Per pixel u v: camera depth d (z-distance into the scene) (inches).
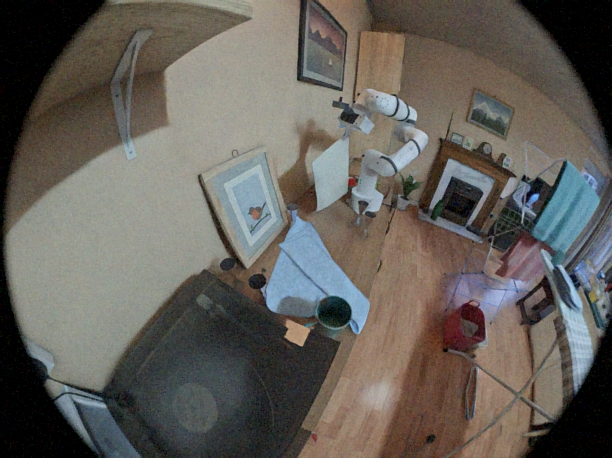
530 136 33.83
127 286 9.20
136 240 9.67
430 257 61.65
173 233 13.12
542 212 16.02
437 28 26.21
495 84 32.45
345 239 25.75
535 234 18.37
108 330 7.01
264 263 21.76
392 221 78.42
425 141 21.23
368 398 27.76
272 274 20.48
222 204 16.30
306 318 16.67
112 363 6.59
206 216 16.41
